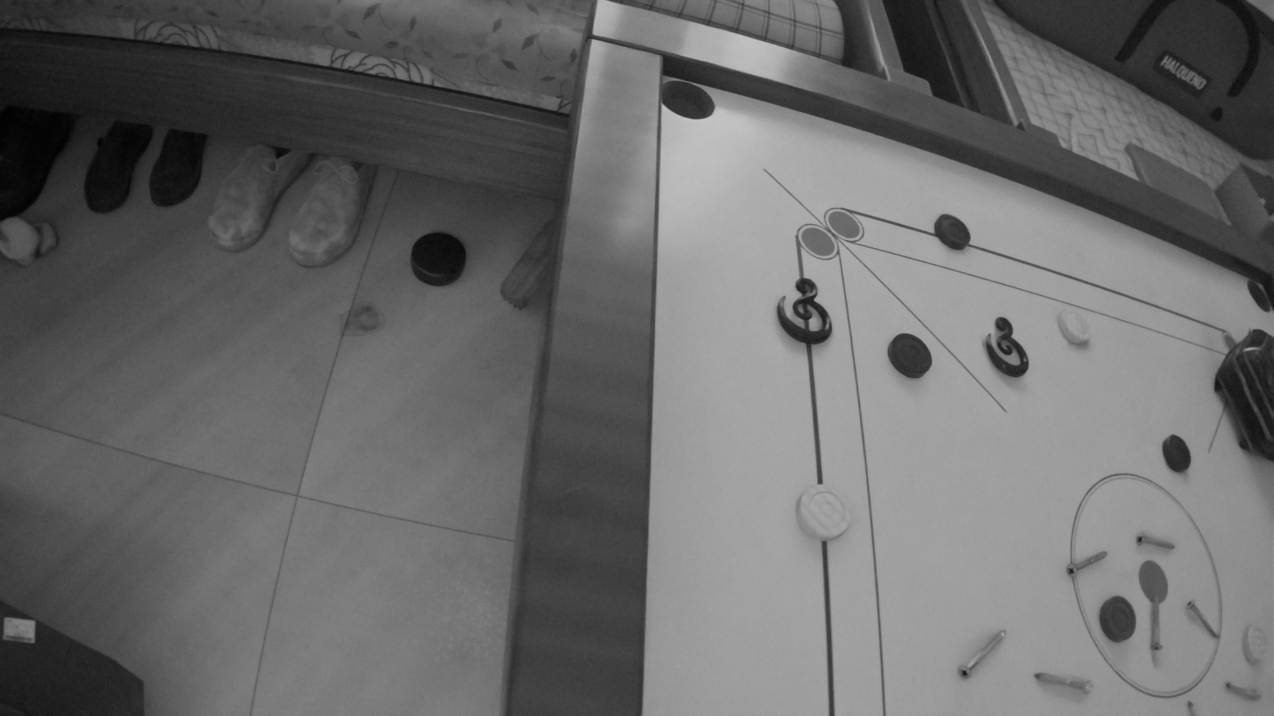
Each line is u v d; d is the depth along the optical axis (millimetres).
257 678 794
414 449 1002
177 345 976
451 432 1029
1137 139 1114
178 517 861
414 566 922
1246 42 1131
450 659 874
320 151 896
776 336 507
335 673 826
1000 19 1184
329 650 838
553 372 426
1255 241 787
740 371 485
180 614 802
